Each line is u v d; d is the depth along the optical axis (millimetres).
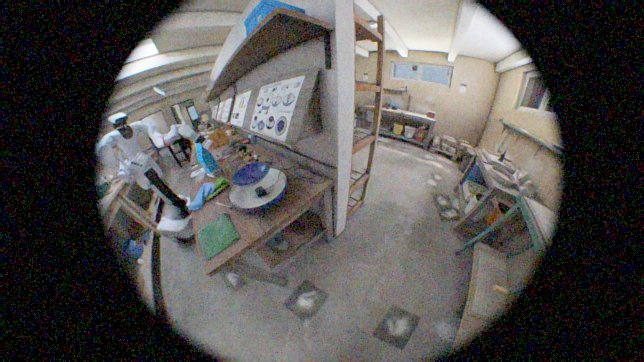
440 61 1780
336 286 776
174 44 611
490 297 276
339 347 370
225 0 380
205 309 447
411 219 1250
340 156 613
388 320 503
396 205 1436
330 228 977
